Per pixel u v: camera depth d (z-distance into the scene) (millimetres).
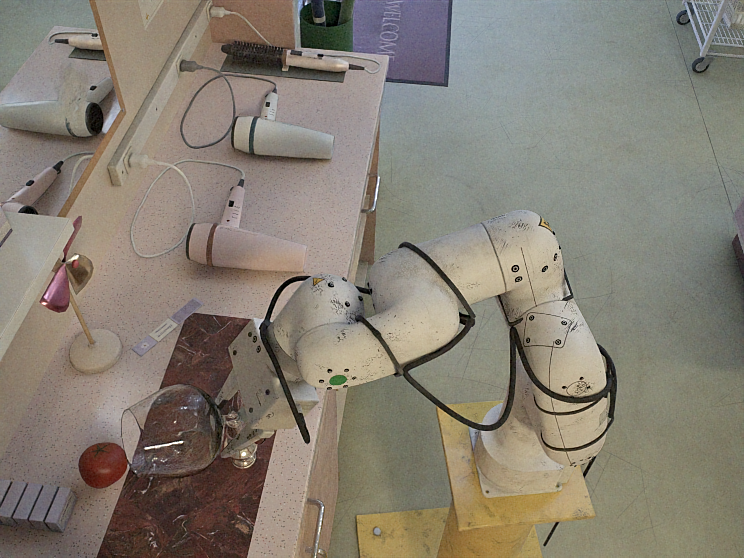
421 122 2986
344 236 1341
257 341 799
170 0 1476
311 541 1294
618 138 2952
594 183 2759
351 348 688
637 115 3063
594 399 746
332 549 1796
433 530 1823
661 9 3685
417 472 1941
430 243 740
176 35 1531
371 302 2333
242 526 968
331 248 1320
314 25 2557
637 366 2194
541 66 3296
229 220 1292
